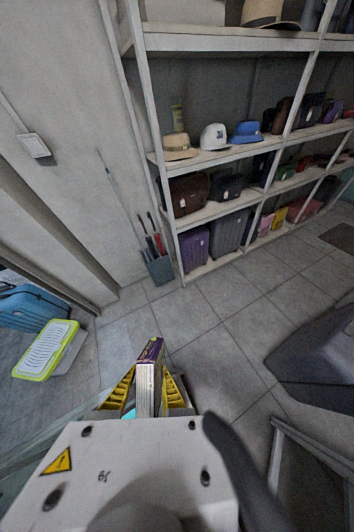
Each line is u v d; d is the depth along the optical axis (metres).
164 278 1.656
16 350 1.357
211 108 0.969
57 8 0.533
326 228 2.206
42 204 0.953
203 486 0.074
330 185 2.044
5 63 0.553
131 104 0.756
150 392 0.182
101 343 1.346
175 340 1.319
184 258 1.415
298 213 2.030
